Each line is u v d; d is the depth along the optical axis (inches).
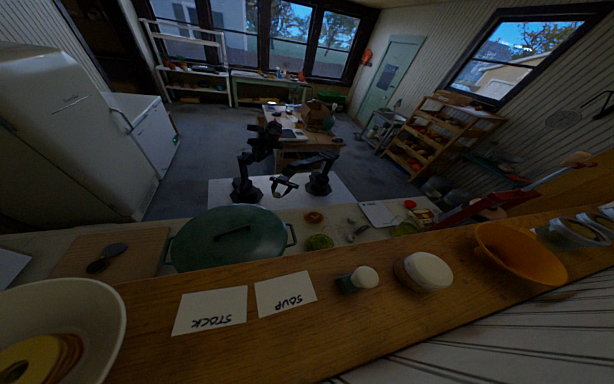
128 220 61.52
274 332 8.95
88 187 46.17
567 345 5.89
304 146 75.85
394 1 123.14
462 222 34.20
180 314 8.92
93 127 45.41
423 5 116.60
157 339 8.15
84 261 25.98
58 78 37.70
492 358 6.28
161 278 10.03
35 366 6.42
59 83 37.80
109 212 55.70
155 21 121.45
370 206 45.01
